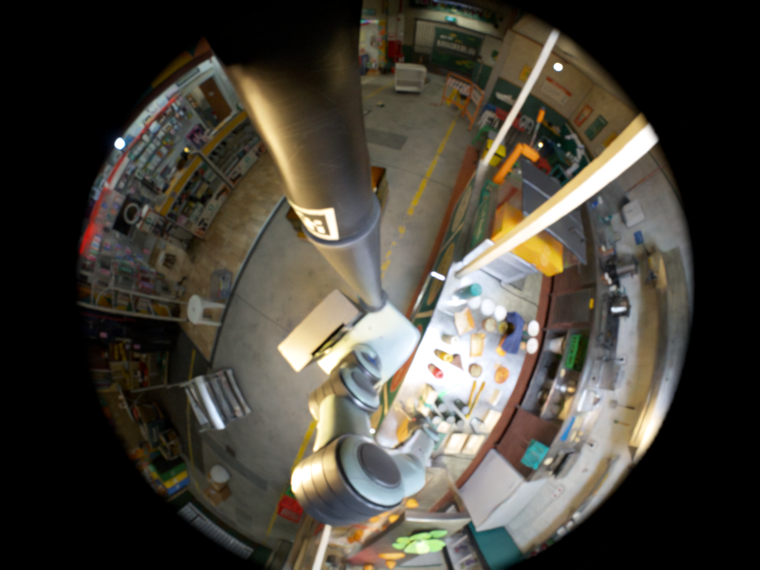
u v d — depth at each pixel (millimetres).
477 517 700
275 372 1713
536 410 1465
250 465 1333
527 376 1717
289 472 1382
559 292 1679
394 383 1218
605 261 1121
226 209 2172
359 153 53
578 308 1280
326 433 153
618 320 887
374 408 241
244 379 1667
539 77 1242
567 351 1291
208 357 1687
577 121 1420
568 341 1314
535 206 494
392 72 3447
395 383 1188
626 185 706
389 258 2001
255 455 1401
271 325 1826
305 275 1951
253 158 2289
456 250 1053
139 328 908
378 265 185
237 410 1370
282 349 431
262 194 2208
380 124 2566
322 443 138
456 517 287
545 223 347
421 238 2058
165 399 1365
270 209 2143
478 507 832
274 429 1543
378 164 2305
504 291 1004
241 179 2309
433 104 2859
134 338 770
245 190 2243
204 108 1716
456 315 953
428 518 293
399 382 1096
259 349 1761
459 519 272
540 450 806
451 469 750
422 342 942
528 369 1736
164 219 1301
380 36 1878
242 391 1628
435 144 2452
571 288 1473
